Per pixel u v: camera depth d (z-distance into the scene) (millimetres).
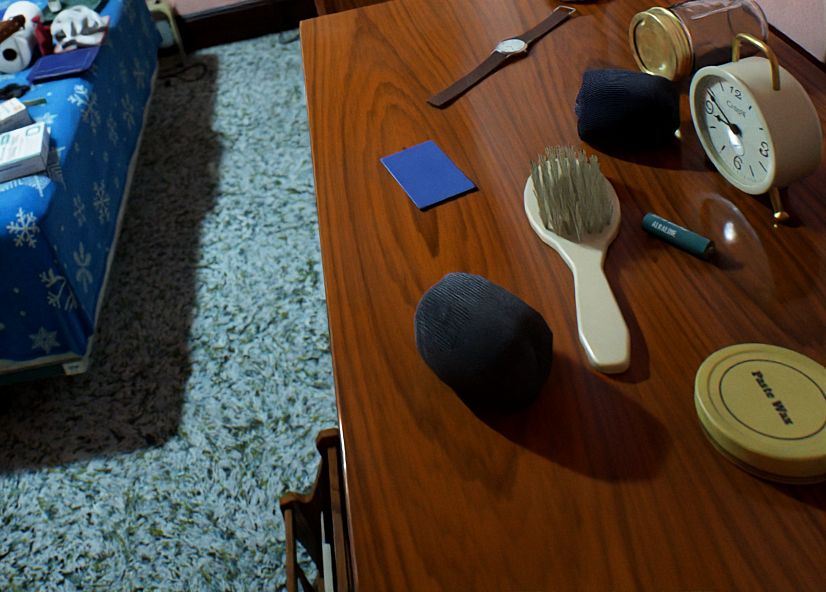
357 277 655
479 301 524
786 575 404
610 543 436
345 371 576
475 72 886
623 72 716
